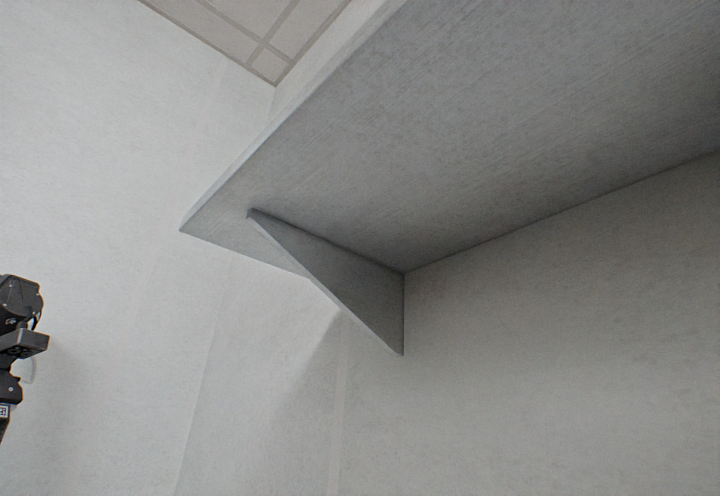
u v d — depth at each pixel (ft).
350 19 4.148
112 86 3.918
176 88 4.403
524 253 1.520
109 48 4.042
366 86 1.024
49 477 2.641
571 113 1.061
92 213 3.393
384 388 1.804
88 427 2.864
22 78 3.407
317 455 1.973
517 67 0.951
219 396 3.093
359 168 1.307
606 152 1.180
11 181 3.092
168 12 4.601
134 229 3.576
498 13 0.840
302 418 2.180
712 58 0.900
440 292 1.770
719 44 0.871
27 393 2.718
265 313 3.024
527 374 1.332
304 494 1.936
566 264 1.375
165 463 3.093
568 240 1.403
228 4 4.487
